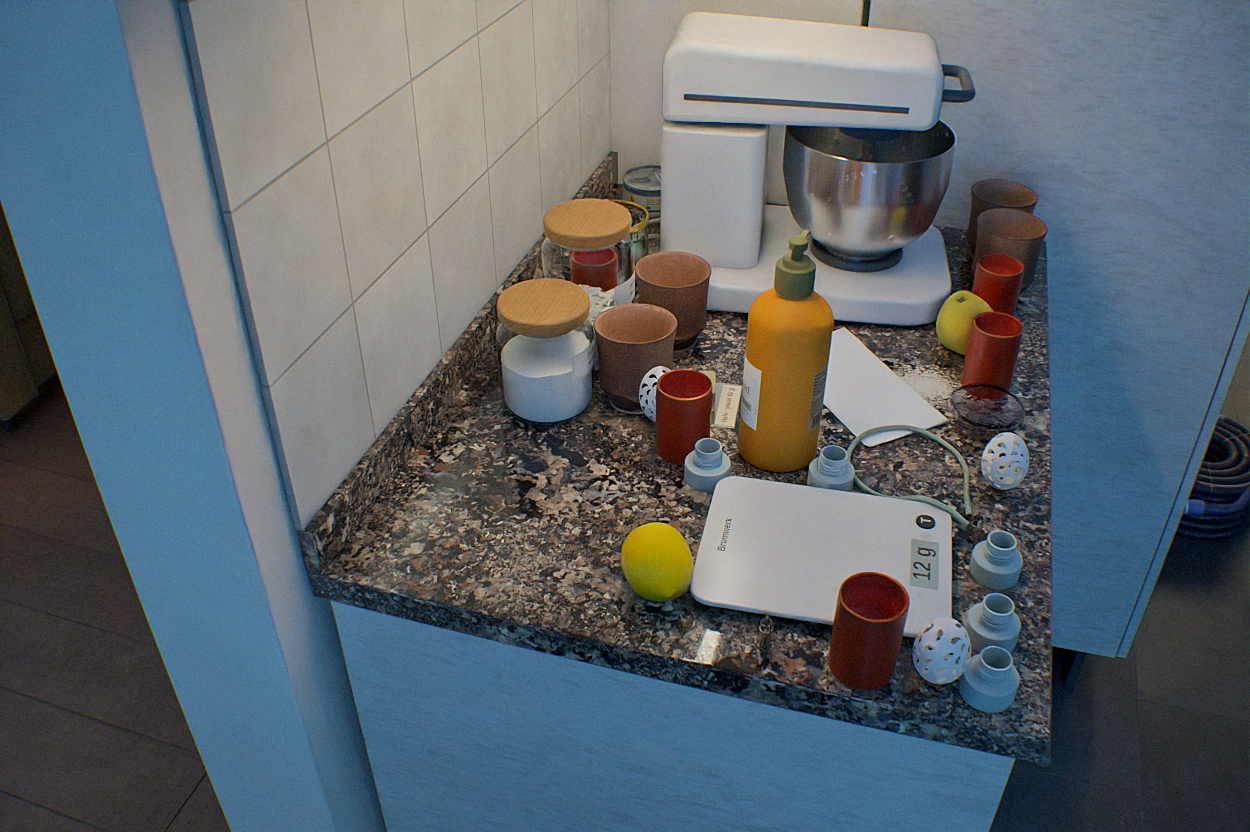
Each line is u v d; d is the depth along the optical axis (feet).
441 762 3.548
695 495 3.464
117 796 5.893
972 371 3.858
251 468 2.835
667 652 2.934
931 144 4.392
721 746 3.071
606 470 3.567
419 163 3.390
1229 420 7.912
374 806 3.949
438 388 3.742
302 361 2.931
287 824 3.743
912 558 3.136
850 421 3.763
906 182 3.999
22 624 6.944
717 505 3.334
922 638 2.741
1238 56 4.288
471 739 3.420
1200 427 5.265
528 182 4.314
